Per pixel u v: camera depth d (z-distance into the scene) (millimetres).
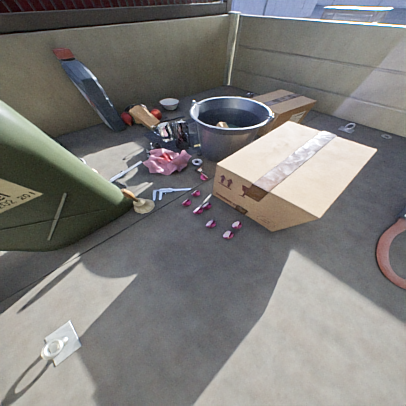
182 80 980
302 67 844
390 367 309
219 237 472
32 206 286
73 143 762
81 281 402
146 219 509
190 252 445
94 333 341
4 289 392
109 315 360
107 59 686
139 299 378
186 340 334
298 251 446
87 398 287
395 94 701
